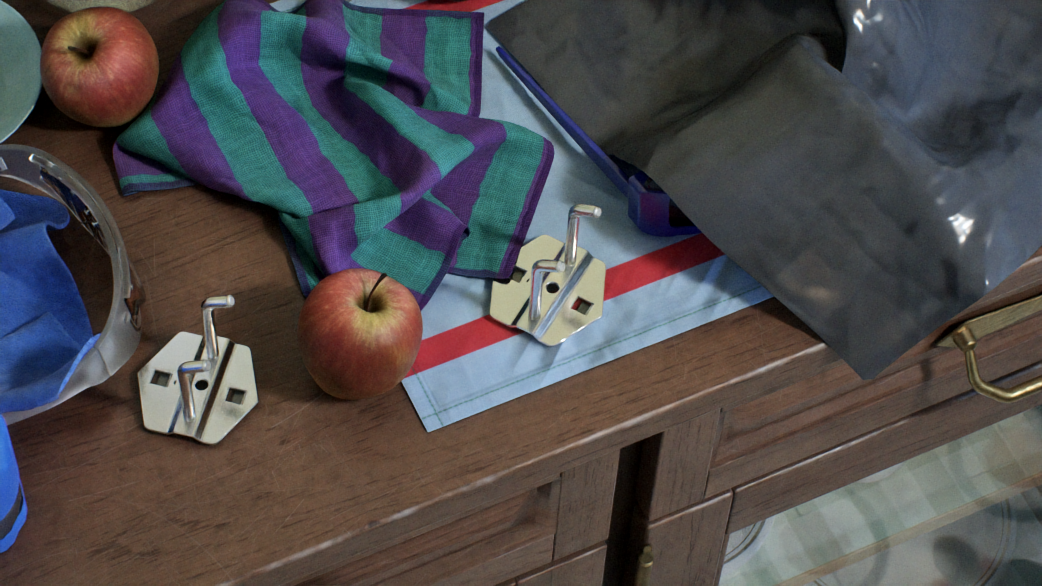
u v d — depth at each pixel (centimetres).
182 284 134.6
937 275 129.8
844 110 130.4
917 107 136.7
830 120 130.6
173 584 125.7
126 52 134.9
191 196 137.5
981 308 145.8
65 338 131.3
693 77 141.0
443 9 144.4
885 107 135.4
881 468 156.2
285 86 140.2
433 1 144.6
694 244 136.8
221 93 137.4
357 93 138.9
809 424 146.7
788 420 146.3
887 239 130.3
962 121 136.5
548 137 140.1
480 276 134.8
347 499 128.5
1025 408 158.7
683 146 132.8
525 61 142.2
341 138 139.3
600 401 131.8
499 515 138.8
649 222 135.9
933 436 155.8
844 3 133.4
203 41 138.7
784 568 181.9
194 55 138.2
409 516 128.5
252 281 134.9
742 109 133.1
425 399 131.4
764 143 131.3
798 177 130.8
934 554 210.5
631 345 133.5
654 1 144.0
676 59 141.9
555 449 130.3
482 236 136.4
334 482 128.9
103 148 138.9
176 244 135.9
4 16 141.0
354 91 139.0
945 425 155.3
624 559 155.3
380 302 128.1
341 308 126.9
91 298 134.0
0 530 126.9
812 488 154.0
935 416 153.5
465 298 134.6
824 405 146.8
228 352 131.9
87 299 133.9
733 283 135.6
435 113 138.7
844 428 148.9
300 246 135.8
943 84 138.3
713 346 133.8
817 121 130.9
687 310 134.7
